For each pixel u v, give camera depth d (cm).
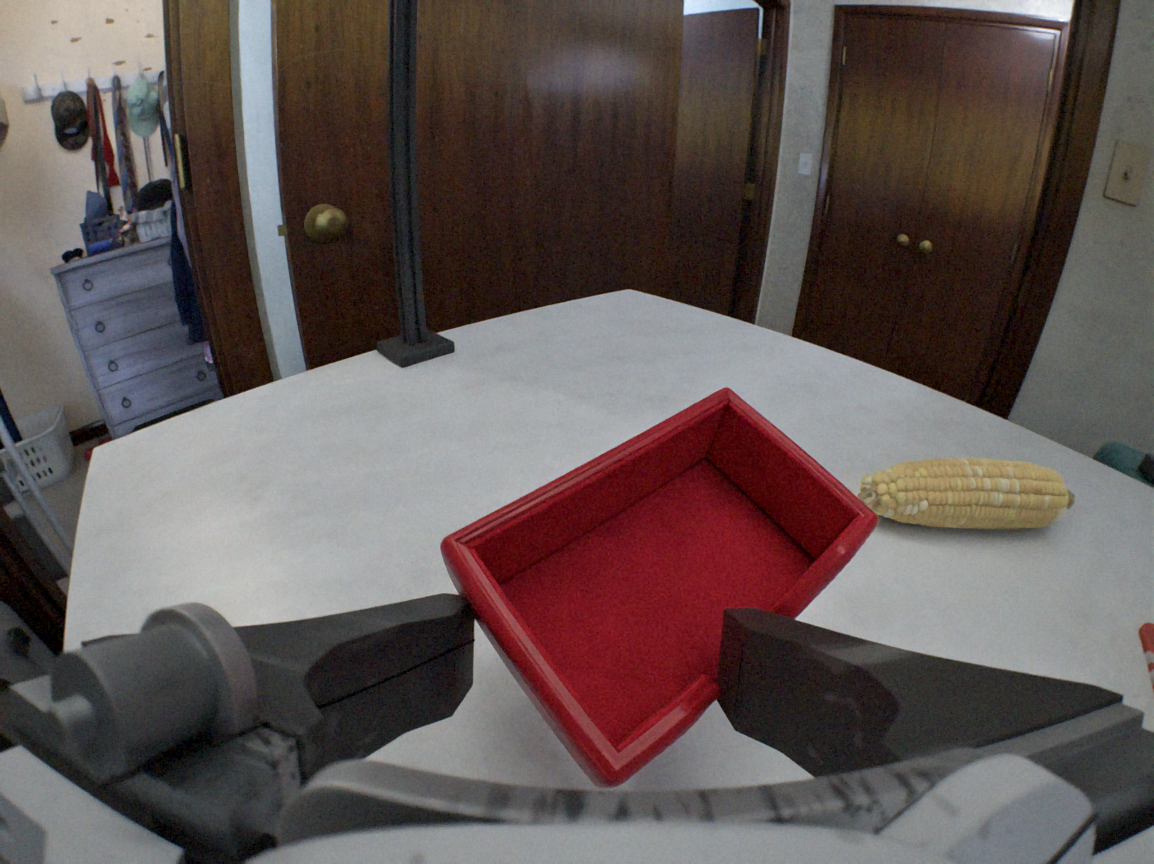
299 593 18.6
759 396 38.9
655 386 39.5
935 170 155.6
